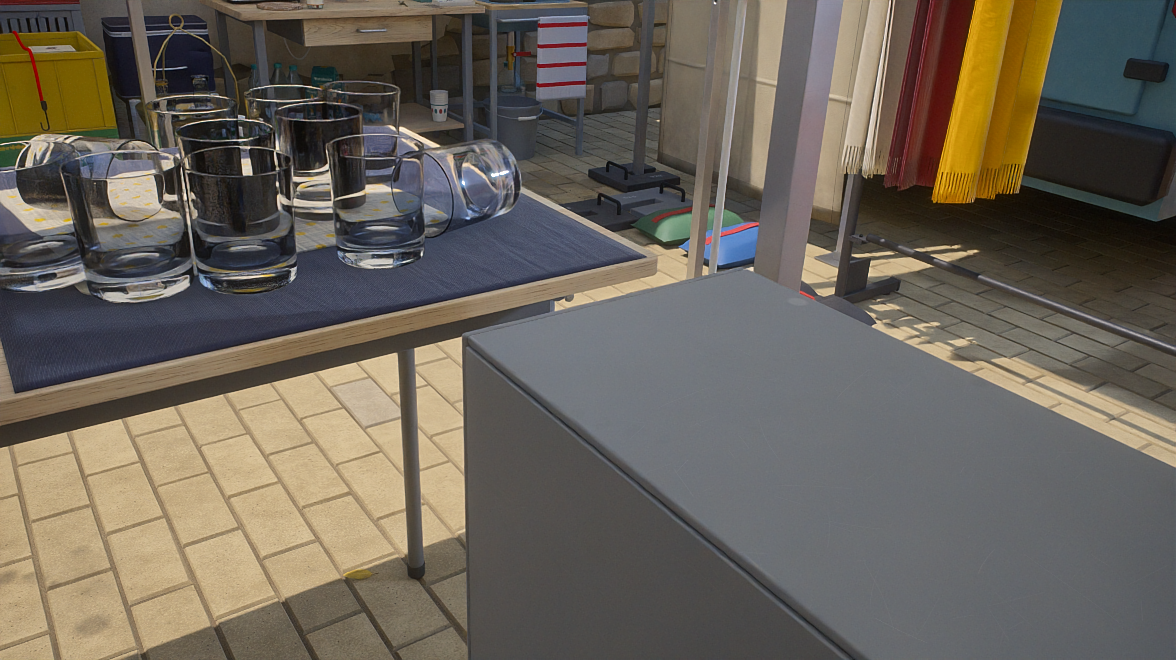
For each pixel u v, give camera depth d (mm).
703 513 239
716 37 2257
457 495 1696
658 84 4857
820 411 289
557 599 311
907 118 2121
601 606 286
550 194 3428
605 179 3543
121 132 3387
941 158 2036
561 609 310
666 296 368
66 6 2845
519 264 841
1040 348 2372
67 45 2753
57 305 722
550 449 292
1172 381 2232
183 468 1742
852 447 271
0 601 1408
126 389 633
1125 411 2094
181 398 731
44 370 627
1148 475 264
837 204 2876
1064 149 2623
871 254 2968
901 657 195
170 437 1836
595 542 281
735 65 703
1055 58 2638
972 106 1971
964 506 246
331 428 1888
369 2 3417
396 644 1357
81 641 1340
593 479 274
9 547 1520
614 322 344
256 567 1497
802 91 737
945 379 312
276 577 1477
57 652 1325
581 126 3912
